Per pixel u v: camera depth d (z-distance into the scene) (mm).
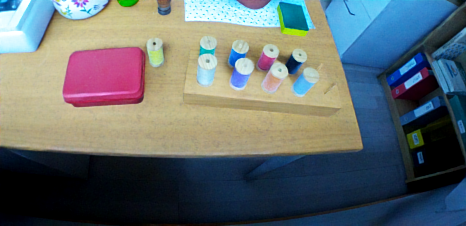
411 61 1218
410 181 1194
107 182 958
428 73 1098
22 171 787
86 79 326
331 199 1118
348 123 436
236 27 480
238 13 498
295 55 391
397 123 1371
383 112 1420
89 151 328
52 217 804
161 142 356
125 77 340
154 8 464
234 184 1069
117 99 337
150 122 366
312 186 1130
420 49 1193
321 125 422
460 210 322
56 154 687
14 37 313
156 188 995
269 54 381
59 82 360
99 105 353
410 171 1232
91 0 380
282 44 484
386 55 1442
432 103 1072
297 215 1055
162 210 961
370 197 1158
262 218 1025
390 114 1427
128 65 349
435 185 1256
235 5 507
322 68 458
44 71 361
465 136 885
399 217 459
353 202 1130
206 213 992
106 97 329
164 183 1011
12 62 353
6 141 298
